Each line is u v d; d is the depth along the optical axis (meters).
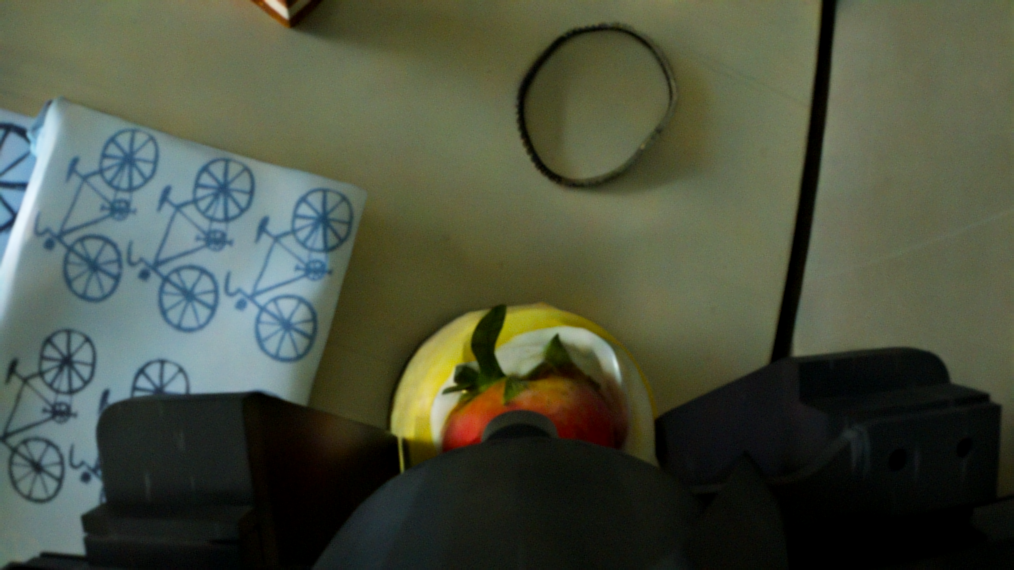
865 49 0.247
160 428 0.098
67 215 0.166
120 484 0.098
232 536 0.091
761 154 0.250
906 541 0.085
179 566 0.091
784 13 0.264
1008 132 0.165
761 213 0.247
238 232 0.180
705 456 0.134
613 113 0.235
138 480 0.098
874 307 0.206
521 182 0.222
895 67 0.226
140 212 0.172
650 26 0.244
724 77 0.250
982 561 0.076
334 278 0.187
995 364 0.151
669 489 0.065
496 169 0.220
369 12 0.215
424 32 0.220
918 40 0.215
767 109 0.254
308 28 0.209
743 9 0.258
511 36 0.228
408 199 0.211
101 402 0.168
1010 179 0.161
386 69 0.214
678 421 0.149
